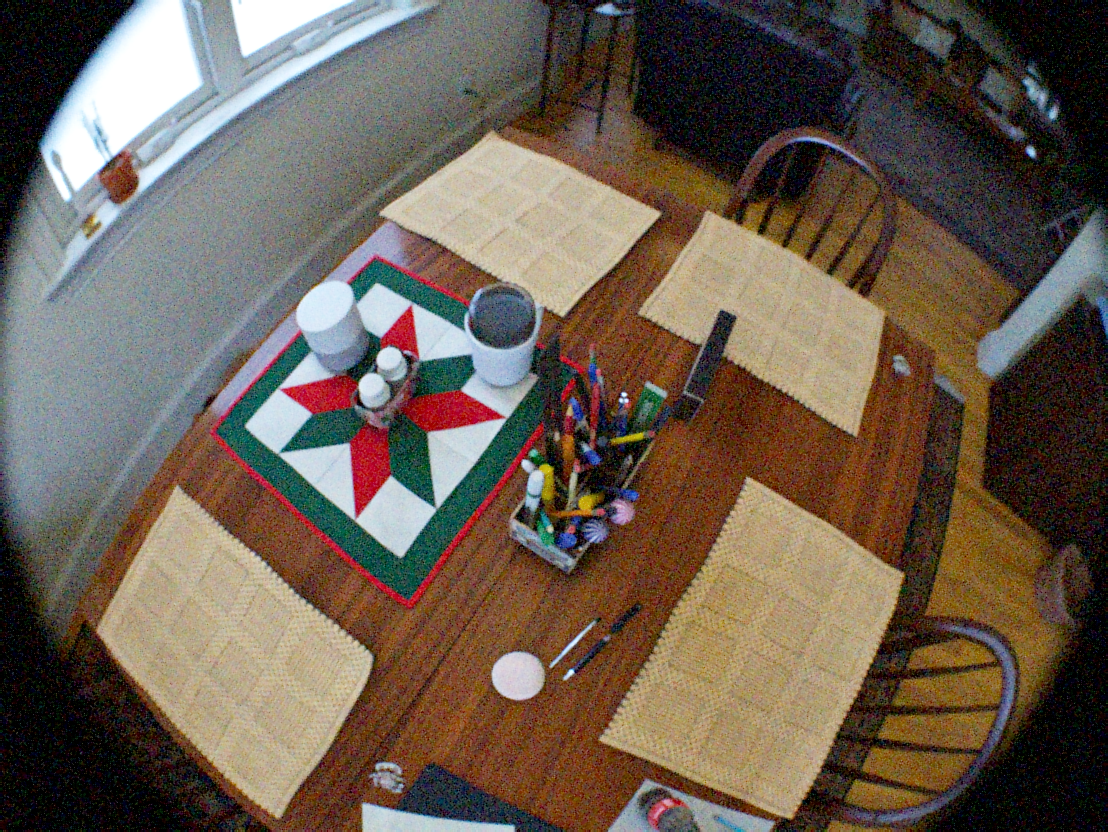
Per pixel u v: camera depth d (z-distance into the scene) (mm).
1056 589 1252
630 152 2349
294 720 556
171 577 623
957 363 1929
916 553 1485
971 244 2424
